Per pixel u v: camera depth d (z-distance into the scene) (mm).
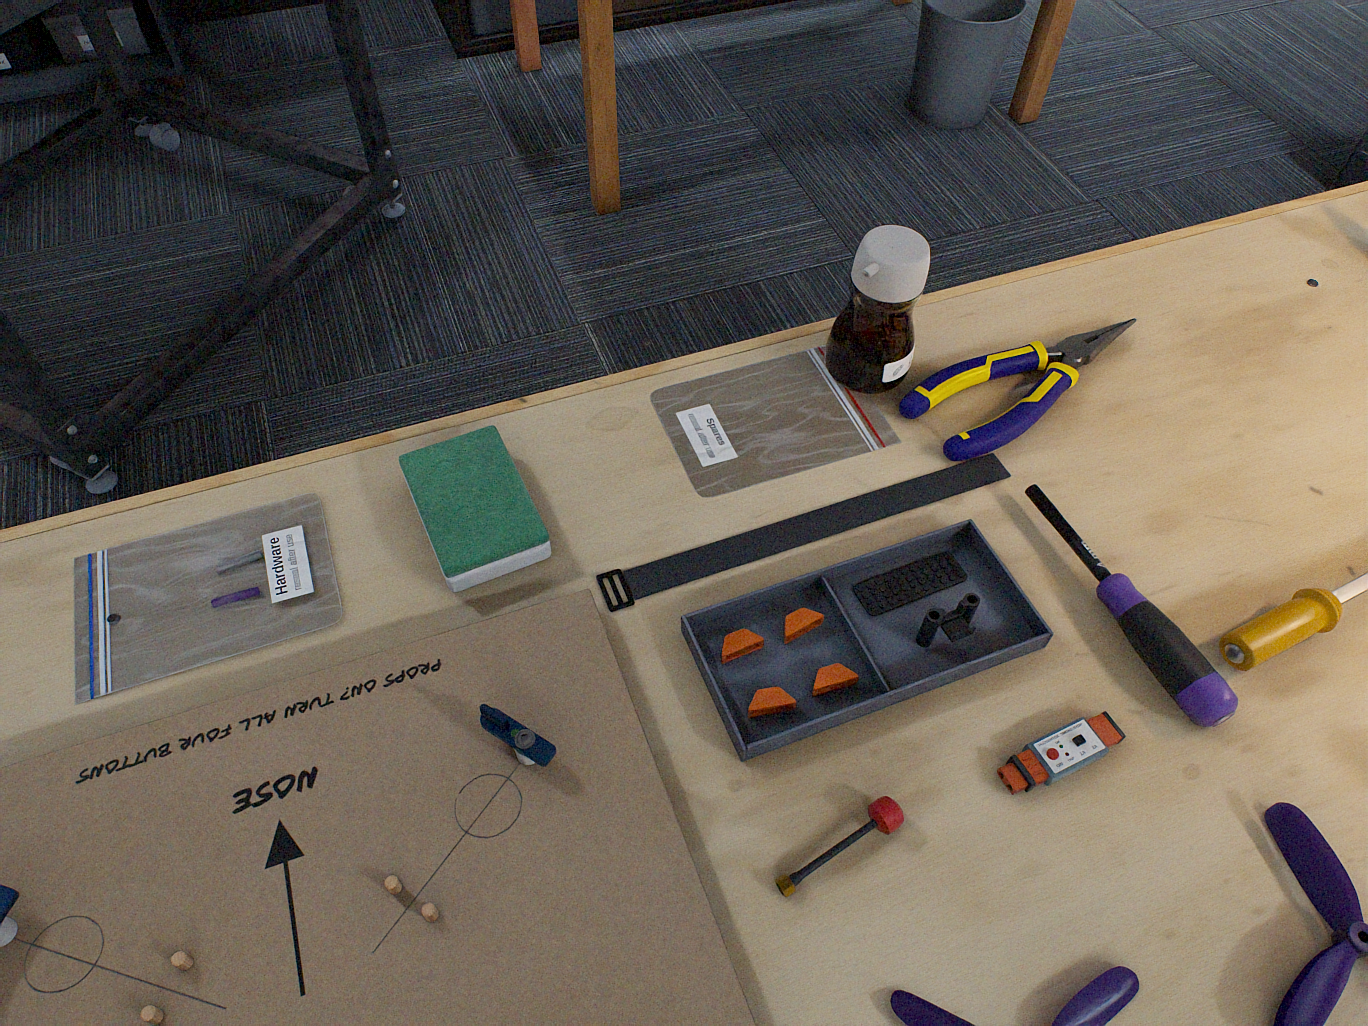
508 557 556
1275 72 2580
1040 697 524
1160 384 667
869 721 514
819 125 2402
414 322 1956
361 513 592
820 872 467
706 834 477
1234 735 512
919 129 2397
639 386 660
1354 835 481
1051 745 496
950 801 489
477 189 2226
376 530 585
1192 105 2478
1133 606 535
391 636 541
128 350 1897
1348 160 2317
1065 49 2639
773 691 512
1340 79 2562
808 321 1973
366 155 2033
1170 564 577
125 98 2227
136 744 482
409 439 628
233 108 2412
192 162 2273
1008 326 701
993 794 491
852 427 639
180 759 478
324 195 2204
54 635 539
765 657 534
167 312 1964
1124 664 537
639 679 527
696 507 598
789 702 508
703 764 499
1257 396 662
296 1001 414
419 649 516
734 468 617
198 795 467
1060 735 500
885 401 654
